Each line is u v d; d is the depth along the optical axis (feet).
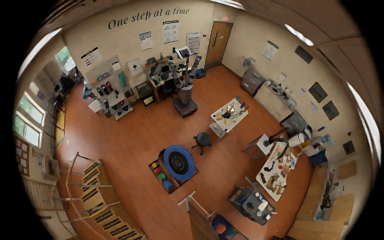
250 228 5.638
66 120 7.475
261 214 4.296
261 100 11.858
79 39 2.403
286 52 7.413
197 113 10.577
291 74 8.347
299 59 6.654
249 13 7.349
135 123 9.162
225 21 8.845
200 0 5.384
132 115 9.514
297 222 4.802
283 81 9.624
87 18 1.840
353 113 2.928
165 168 7.715
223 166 8.368
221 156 8.777
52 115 6.126
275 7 1.076
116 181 6.377
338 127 5.171
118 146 7.837
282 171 6.075
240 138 9.836
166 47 7.918
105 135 8.031
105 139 7.852
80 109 8.708
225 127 7.405
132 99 9.605
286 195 7.169
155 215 5.727
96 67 4.738
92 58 4.076
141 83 9.117
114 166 6.935
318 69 5.368
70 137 6.766
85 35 2.571
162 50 7.914
